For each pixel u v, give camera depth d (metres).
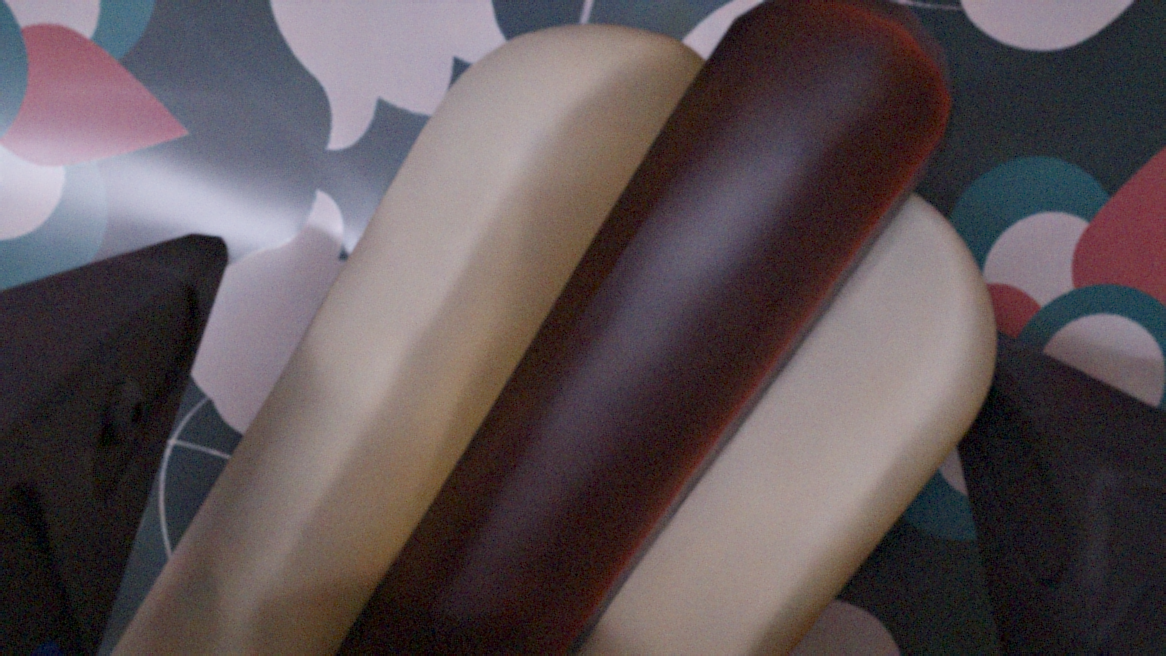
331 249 0.127
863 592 0.134
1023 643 0.085
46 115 0.124
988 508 0.093
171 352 0.091
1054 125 0.127
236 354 0.128
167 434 0.090
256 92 0.124
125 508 0.082
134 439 0.084
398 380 0.086
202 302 0.097
